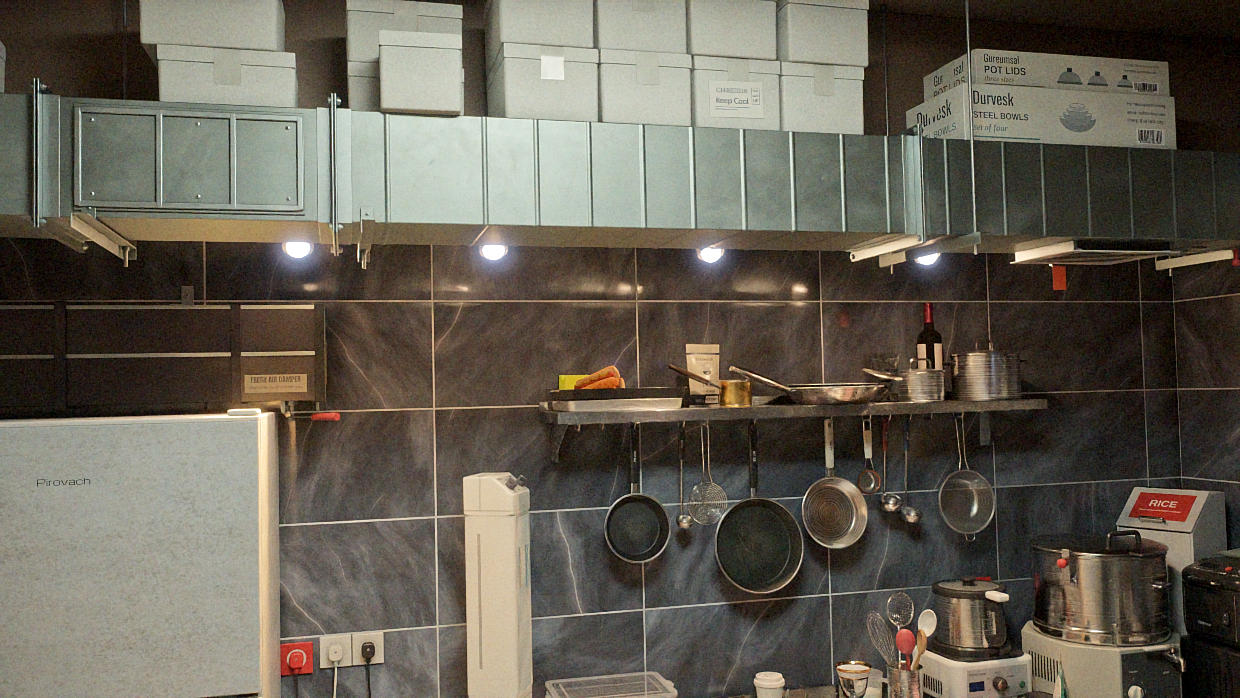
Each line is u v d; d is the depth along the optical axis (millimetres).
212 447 2084
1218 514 3240
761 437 3137
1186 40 2941
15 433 1992
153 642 2039
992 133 2357
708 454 2994
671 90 2152
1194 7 2712
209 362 2553
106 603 2020
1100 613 2936
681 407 3064
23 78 2151
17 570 1983
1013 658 3013
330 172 1954
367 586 2815
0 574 1975
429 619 2855
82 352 2479
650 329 3060
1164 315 3546
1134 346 3507
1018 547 3354
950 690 2980
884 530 3231
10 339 2440
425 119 2007
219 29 1944
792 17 2225
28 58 2155
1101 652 2909
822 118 2248
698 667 3051
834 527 3098
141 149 1866
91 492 2022
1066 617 2993
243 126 1914
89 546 2017
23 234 2011
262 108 1928
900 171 2274
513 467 2935
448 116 2019
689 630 3049
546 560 2947
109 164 1851
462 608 2879
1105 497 3450
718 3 2179
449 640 2866
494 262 2947
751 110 2200
